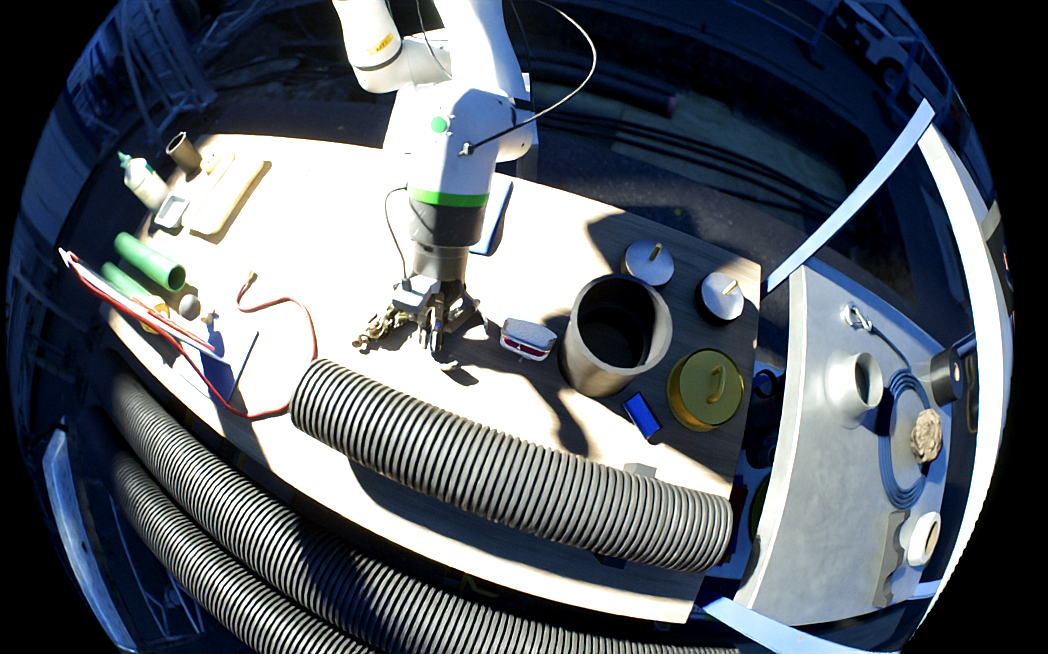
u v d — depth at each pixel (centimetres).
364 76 70.8
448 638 48.0
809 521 38.0
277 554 51.7
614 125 265.2
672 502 38.9
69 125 139.7
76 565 38.8
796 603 33.4
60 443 62.1
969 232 13.3
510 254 64.1
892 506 36.1
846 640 74.9
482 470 40.3
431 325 56.6
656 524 37.6
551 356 57.9
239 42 308.3
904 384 43.1
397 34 64.5
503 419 54.8
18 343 60.9
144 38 130.0
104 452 55.7
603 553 40.1
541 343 55.7
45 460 52.2
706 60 262.3
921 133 19.4
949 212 16.8
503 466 40.7
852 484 39.0
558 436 53.8
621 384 48.7
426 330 55.0
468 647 47.2
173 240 68.8
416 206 43.1
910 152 24.8
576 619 105.1
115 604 39.0
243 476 64.2
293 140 77.4
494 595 114.9
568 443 53.4
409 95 98.0
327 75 283.7
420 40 70.3
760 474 84.4
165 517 54.4
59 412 130.8
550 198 68.2
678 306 60.6
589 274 62.7
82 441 55.0
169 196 70.9
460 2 41.0
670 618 42.9
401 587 54.1
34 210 122.2
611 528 37.9
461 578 62.9
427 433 42.0
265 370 57.3
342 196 69.7
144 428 58.7
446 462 40.7
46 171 125.1
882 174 29.9
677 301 60.9
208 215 70.1
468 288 62.0
